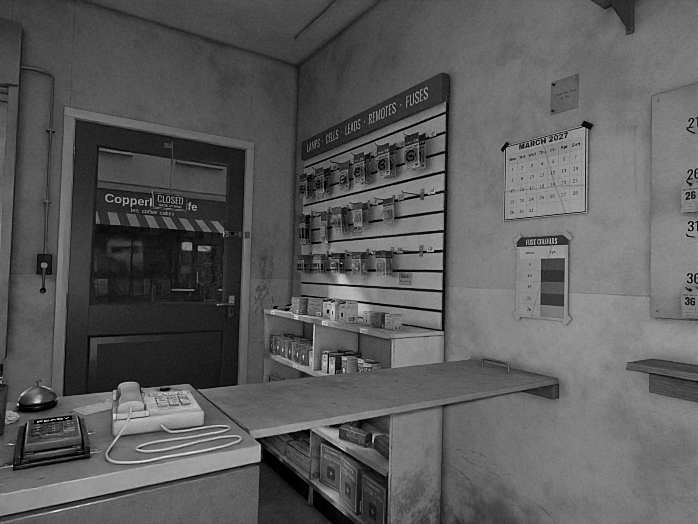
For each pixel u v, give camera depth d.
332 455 2.366
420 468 1.980
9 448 0.854
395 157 2.323
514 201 1.781
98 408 1.110
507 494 1.762
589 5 1.565
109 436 0.929
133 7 2.734
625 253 1.435
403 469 1.928
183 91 2.989
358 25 2.774
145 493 0.788
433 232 2.128
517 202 1.769
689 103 1.288
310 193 3.084
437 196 2.105
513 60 1.818
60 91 2.617
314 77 3.224
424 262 2.161
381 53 2.565
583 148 1.556
